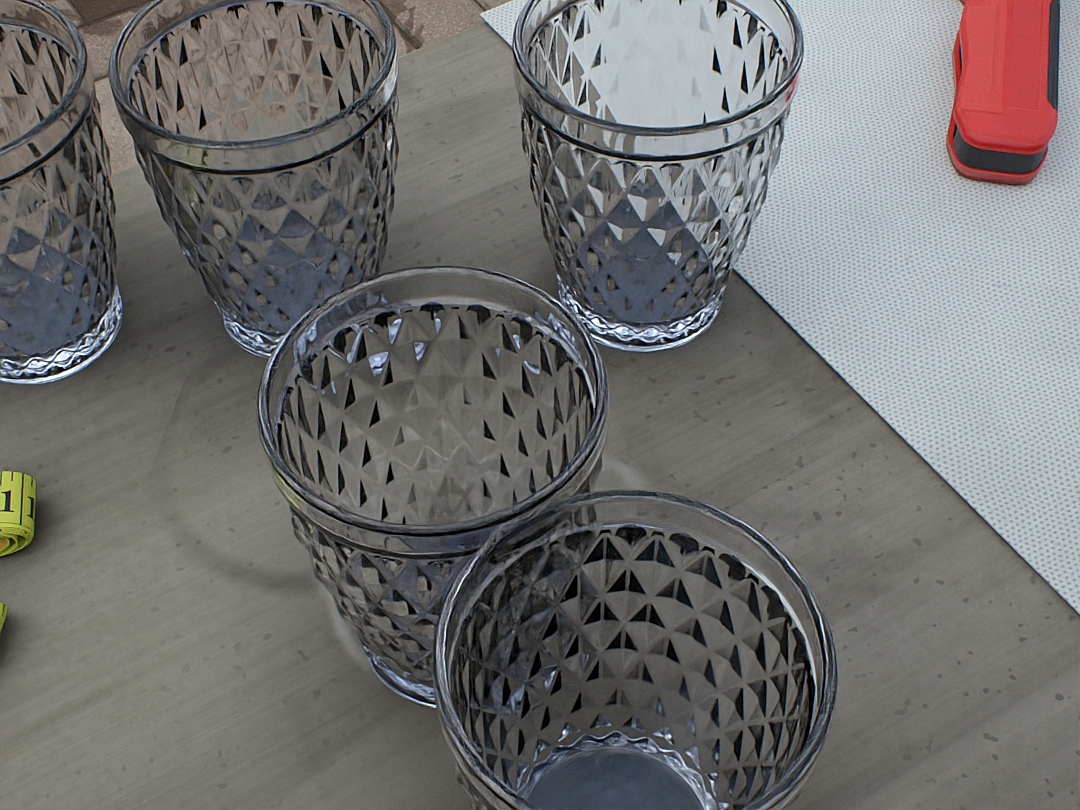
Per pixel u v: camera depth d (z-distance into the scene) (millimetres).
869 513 452
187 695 423
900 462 463
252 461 473
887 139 549
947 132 544
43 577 450
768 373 486
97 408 489
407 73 585
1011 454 461
